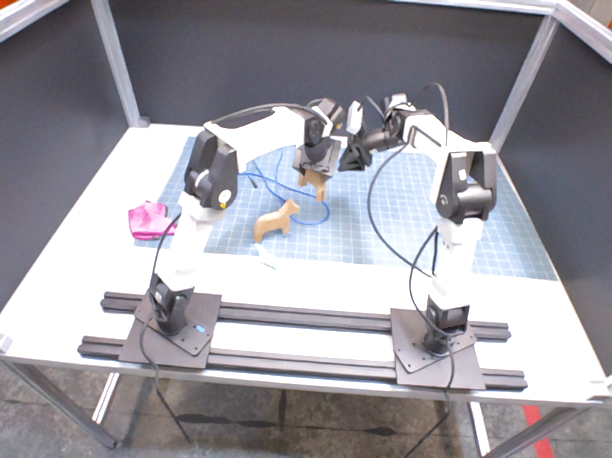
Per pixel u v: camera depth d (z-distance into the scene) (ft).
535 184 4.127
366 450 5.143
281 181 4.435
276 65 4.505
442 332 2.614
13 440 4.992
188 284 2.618
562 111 3.733
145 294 3.115
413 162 4.815
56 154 3.662
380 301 3.350
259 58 4.457
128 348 2.784
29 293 3.240
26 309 3.131
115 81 4.630
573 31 3.426
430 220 4.089
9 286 3.175
